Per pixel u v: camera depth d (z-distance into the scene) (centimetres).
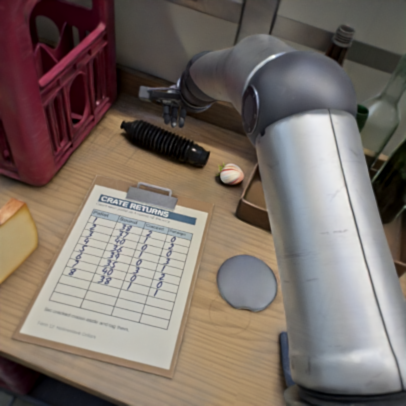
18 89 54.8
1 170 70.0
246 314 62.3
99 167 76.2
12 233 55.7
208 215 72.7
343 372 23.1
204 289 63.8
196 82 53.8
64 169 74.5
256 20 72.1
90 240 65.6
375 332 23.6
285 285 27.6
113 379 53.5
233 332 60.2
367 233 26.0
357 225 26.0
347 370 23.0
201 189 76.8
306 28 70.2
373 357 23.0
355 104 30.5
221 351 58.1
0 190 69.4
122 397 52.3
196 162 78.1
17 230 56.5
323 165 27.1
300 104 28.5
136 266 64.0
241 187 78.7
